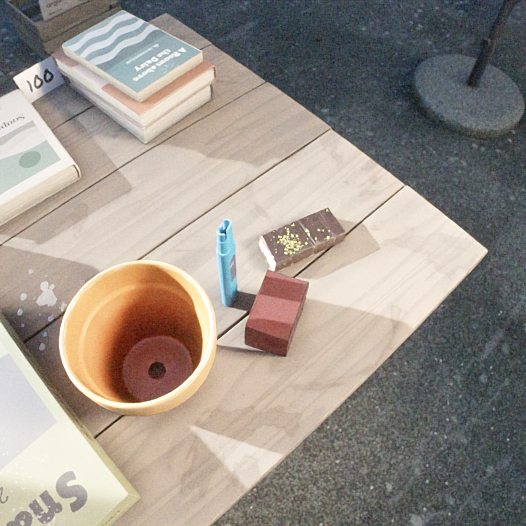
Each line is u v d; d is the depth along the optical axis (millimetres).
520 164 1675
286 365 526
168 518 445
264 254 593
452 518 1087
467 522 1082
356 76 1905
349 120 1768
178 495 456
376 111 1798
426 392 1250
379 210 633
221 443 483
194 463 472
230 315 556
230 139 697
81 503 395
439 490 1122
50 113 730
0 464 409
